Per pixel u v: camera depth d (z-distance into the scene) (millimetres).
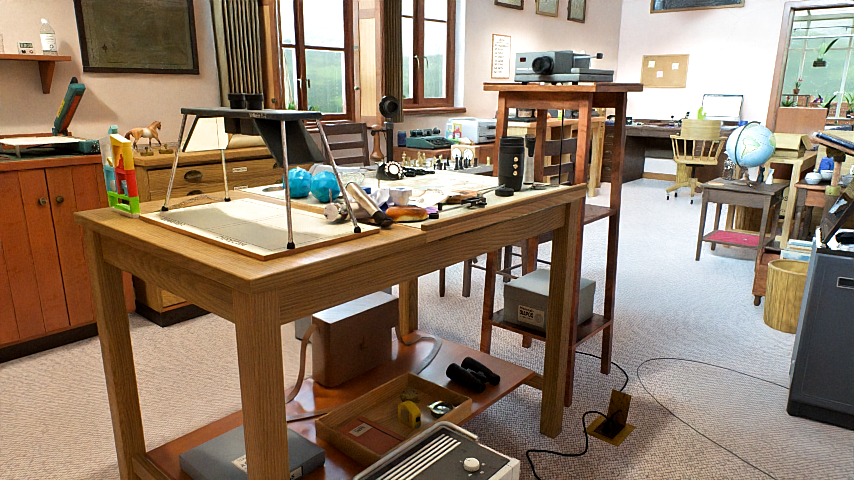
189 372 2545
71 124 3135
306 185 1648
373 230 1269
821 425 2168
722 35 7142
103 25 3162
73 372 2540
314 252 1130
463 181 1972
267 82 3900
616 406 2177
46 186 2569
